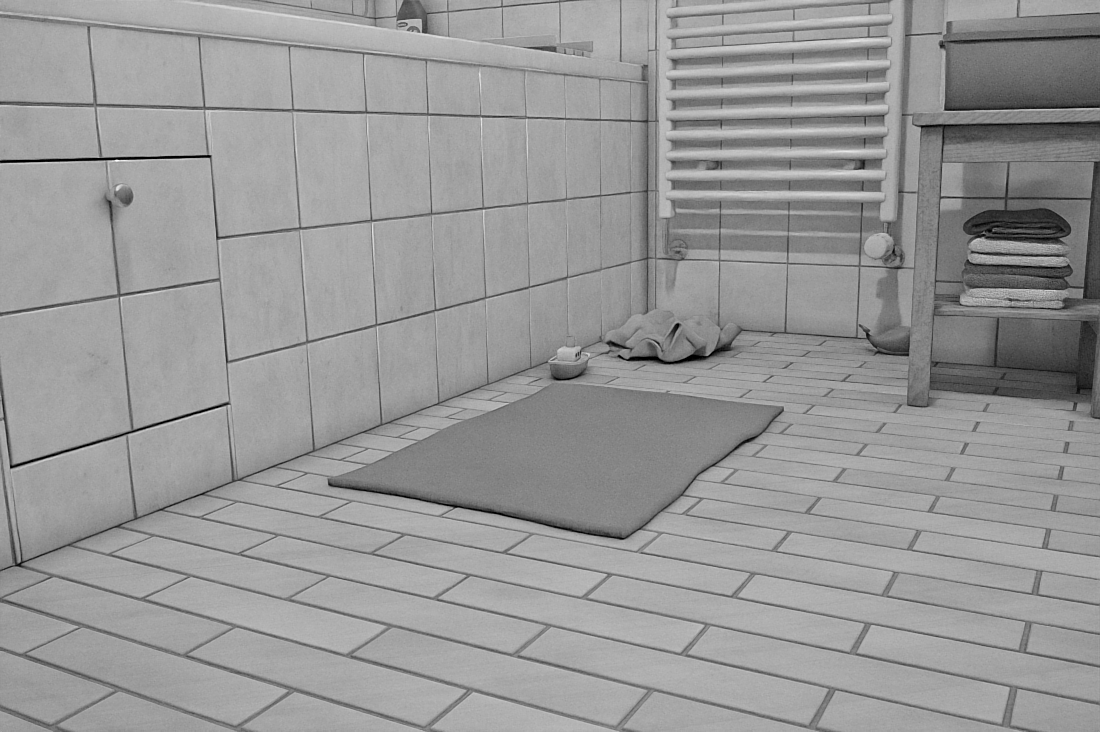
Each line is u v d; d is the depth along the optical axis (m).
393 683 0.823
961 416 1.589
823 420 1.581
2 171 1.023
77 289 1.109
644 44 2.339
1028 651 0.855
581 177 2.105
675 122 2.277
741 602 0.958
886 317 2.196
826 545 1.090
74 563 1.075
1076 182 1.809
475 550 1.094
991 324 1.918
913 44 2.073
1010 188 1.861
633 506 1.189
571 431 1.524
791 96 2.126
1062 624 0.900
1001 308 1.630
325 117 1.427
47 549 1.102
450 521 1.180
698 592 0.982
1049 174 1.827
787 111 2.125
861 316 2.220
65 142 1.081
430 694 0.806
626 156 2.284
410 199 1.612
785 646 0.872
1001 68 1.535
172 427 1.238
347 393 1.517
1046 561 1.036
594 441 1.470
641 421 1.572
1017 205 1.860
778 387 1.800
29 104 1.044
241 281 1.316
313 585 1.017
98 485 1.152
